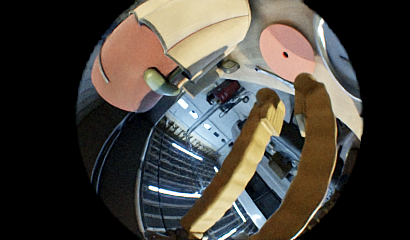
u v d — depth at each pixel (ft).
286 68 0.501
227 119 20.350
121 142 1.406
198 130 18.604
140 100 0.367
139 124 2.625
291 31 0.211
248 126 0.277
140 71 0.255
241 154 0.228
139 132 2.399
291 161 2.873
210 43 0.320
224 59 1.321
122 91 0.234
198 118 17.345
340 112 0.195
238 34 0.354
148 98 0.416
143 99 0.383
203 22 0.203
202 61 0.382
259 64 0.816
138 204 0.634
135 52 0.178
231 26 0.298
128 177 0.989
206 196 0.196
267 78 0.888
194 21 0.178
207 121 18.486
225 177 0.209
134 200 0.654
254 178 17.239
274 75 0.733
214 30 0.294
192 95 1.439
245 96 8.887
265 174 7.510
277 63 0.544
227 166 0.232
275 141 3.514
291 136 2.495
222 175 0.222
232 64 1.125
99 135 0.387
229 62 1.154
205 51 0.339
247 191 7.400
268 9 0.182
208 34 0.295
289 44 0.310
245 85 7.689
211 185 0.224
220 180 0.211
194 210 0.175
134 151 1.720
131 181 0.991
